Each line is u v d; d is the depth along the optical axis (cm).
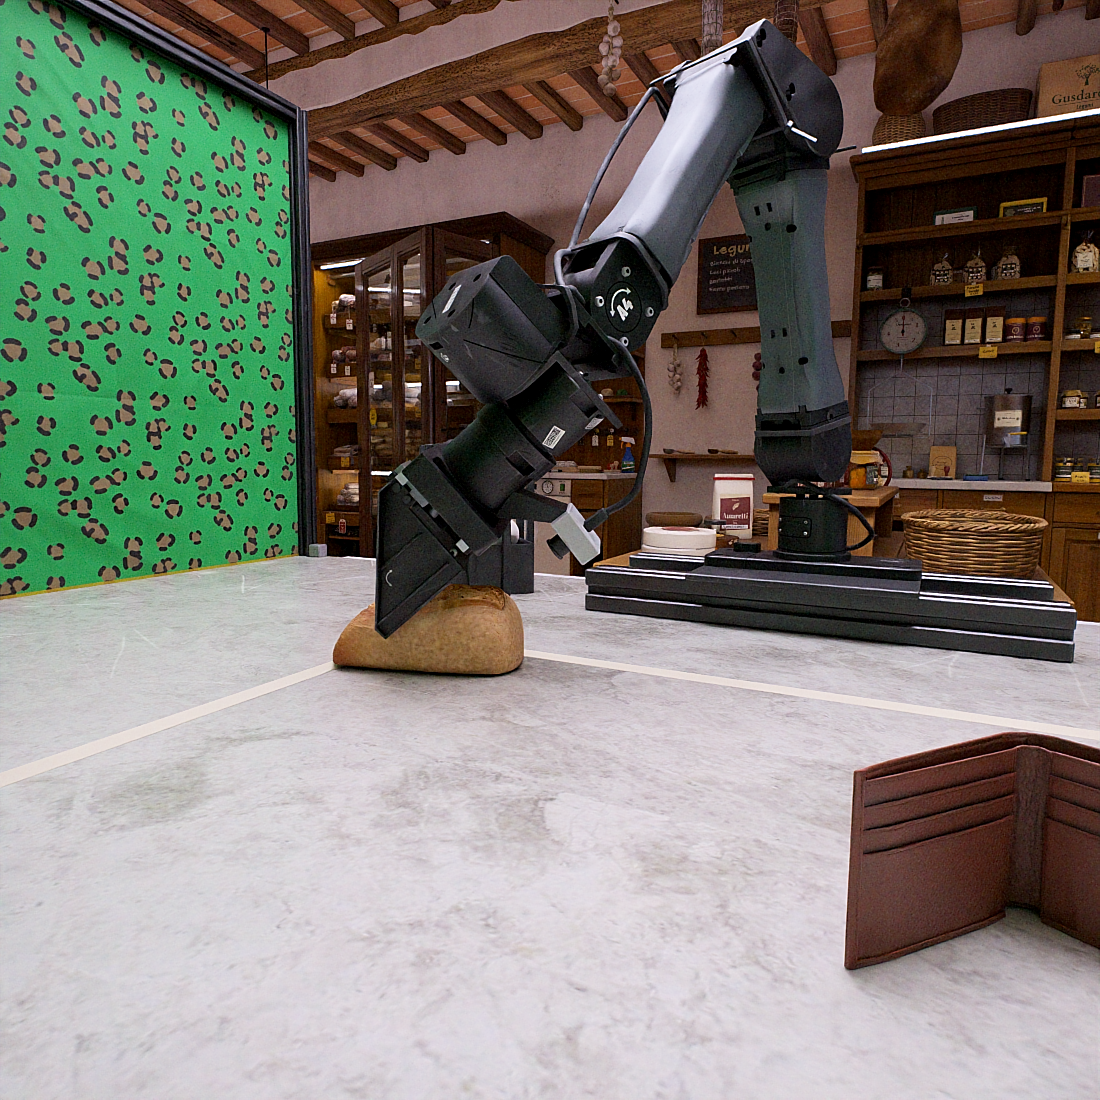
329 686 47.5
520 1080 17.6
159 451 88.9
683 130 52.7
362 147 508.8
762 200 60.8
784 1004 20.1
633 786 33.4
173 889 25.2
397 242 435.4
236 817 30.2
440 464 48.4
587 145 473.0
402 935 22.9
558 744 38.3
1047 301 368.1
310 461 108.4
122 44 82.3
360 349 487.5
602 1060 18.2
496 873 26.3
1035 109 354.1
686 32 314.6
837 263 411.8
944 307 388.7
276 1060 18.1
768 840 28.8
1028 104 349.8
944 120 363.6
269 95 98.0
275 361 103.7
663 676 50.4
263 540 103.6
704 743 38.6
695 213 52.5
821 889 25.5
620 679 49.7
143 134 85.0
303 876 26.0
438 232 411.1
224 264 95.5
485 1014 19.7
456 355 43.4
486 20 338.5
